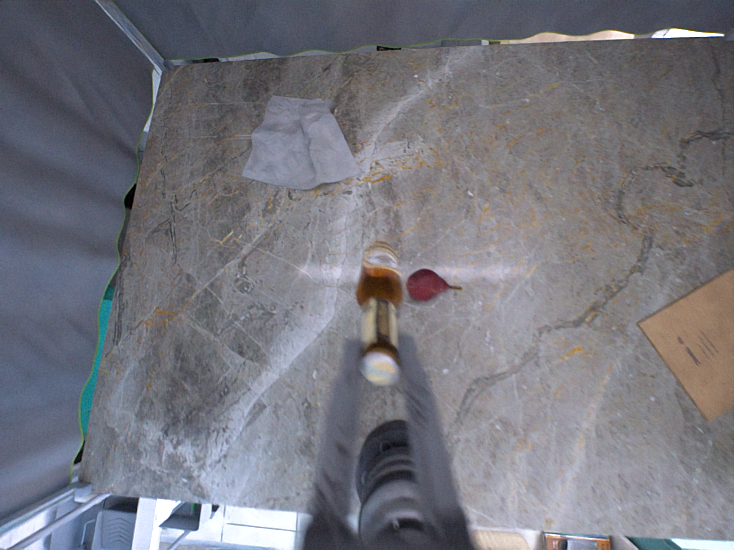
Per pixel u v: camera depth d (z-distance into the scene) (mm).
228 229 570
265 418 490
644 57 572
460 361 482
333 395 121
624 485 426
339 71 628
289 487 464
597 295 486
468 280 509
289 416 487
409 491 310
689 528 407
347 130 594
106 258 549
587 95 565
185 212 587
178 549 1182
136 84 611
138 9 561
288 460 473
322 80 626
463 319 496
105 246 557
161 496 478
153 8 556
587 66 579
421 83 603
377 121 593
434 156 565
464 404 468
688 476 421
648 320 467
